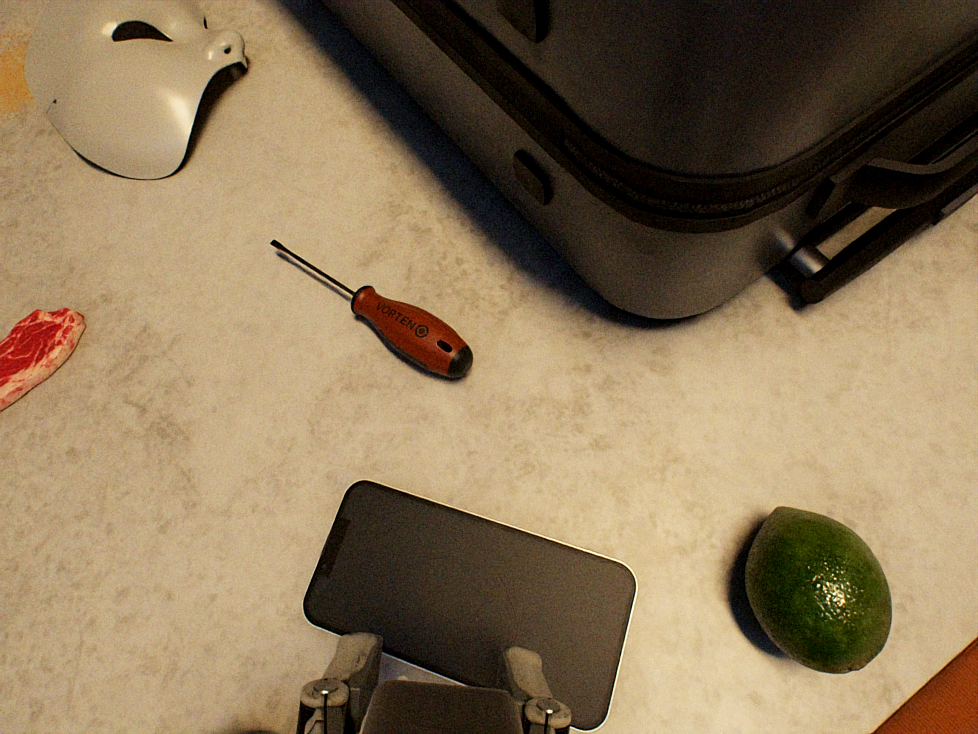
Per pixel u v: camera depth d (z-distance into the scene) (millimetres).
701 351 314
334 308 349
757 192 210
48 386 351
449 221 363
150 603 296
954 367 296
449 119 340
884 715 245
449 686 94
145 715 277
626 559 279
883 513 274
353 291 336
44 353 349
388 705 86
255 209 384
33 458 334
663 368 312
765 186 207
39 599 303
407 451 311
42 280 382
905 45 182
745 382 305
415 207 370
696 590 271
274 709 272
